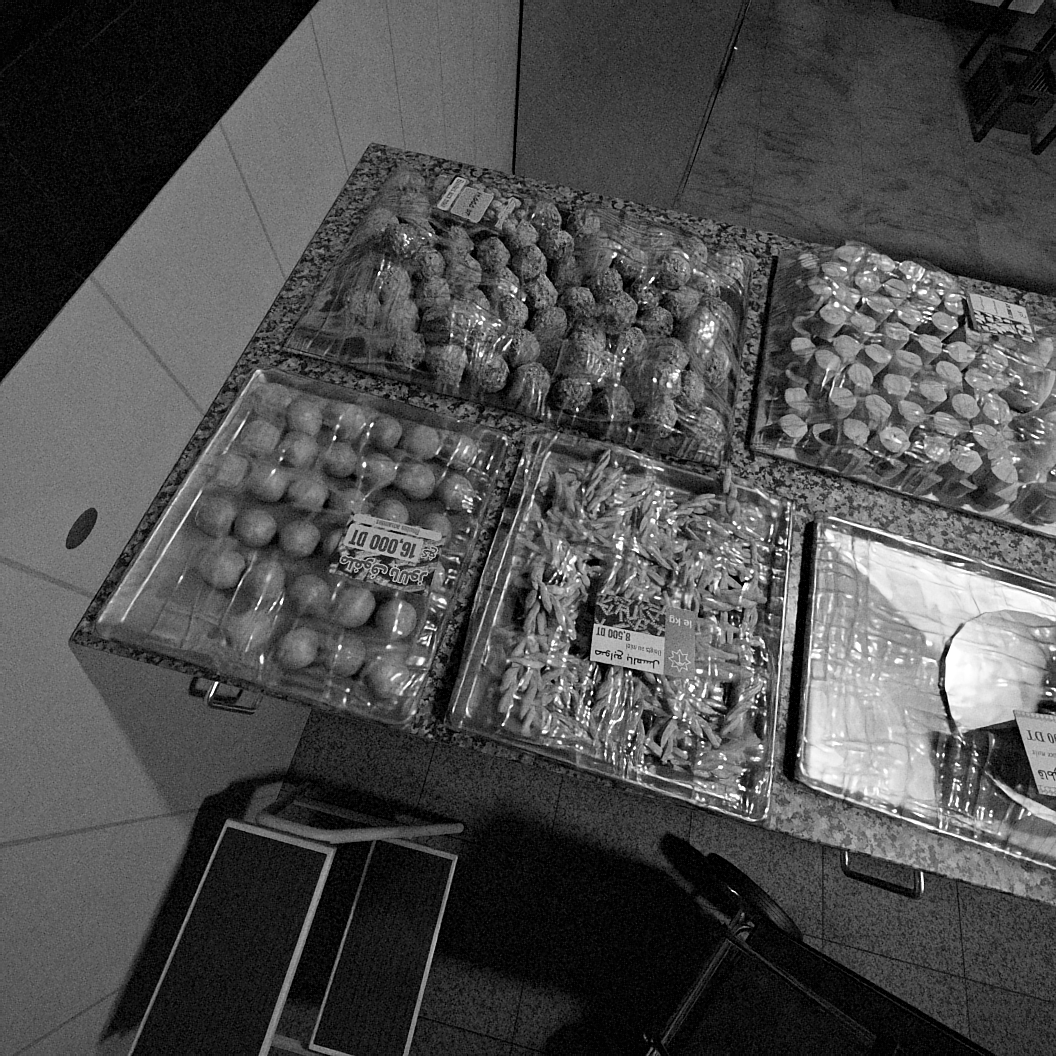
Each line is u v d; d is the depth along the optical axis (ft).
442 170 2.925
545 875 3.994
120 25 1.475
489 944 3.799
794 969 2.795
